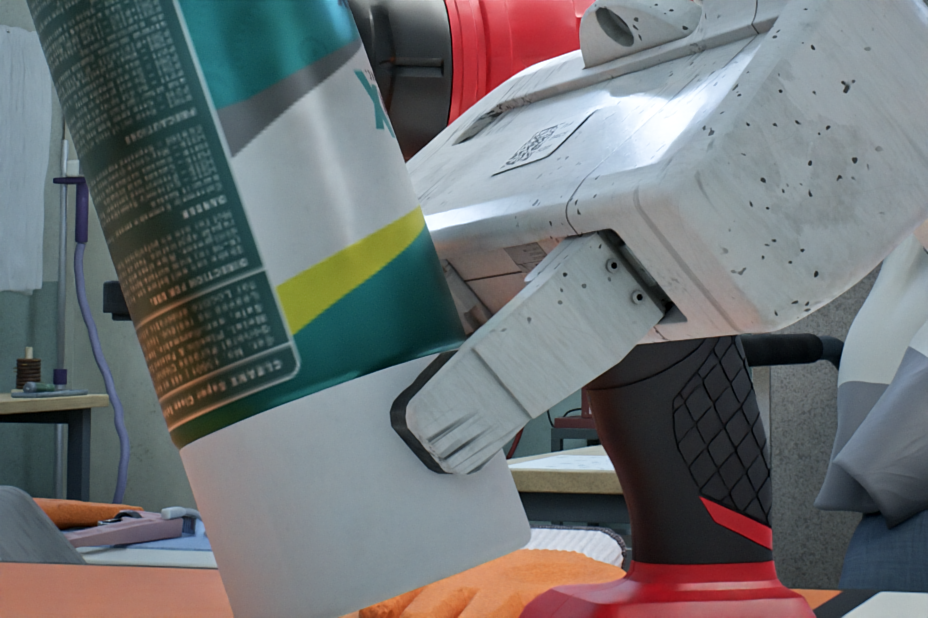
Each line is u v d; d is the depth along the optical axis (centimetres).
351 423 50.3
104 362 693.8
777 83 47.2
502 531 51.1
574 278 49.8
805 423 293.7
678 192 46.7
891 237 47.6
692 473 84.5
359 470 50.1
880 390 229.4
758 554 84.9
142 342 52.6
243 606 51.2
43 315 720.0
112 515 284.3
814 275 46.8
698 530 84.3
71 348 724.6
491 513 51.1
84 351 723.1
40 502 284.4
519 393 50.0
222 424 50.9
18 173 665.5
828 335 293.9
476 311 58.8
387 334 51.0
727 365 85.2
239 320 50.7
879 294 234.1
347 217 51.4
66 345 725.2
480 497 51.0
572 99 59.2
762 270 46.7
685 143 47.3
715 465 84.8
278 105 51.5
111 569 160.5
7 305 702.7
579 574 128.1
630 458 84.4
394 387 50.7
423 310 51.8
